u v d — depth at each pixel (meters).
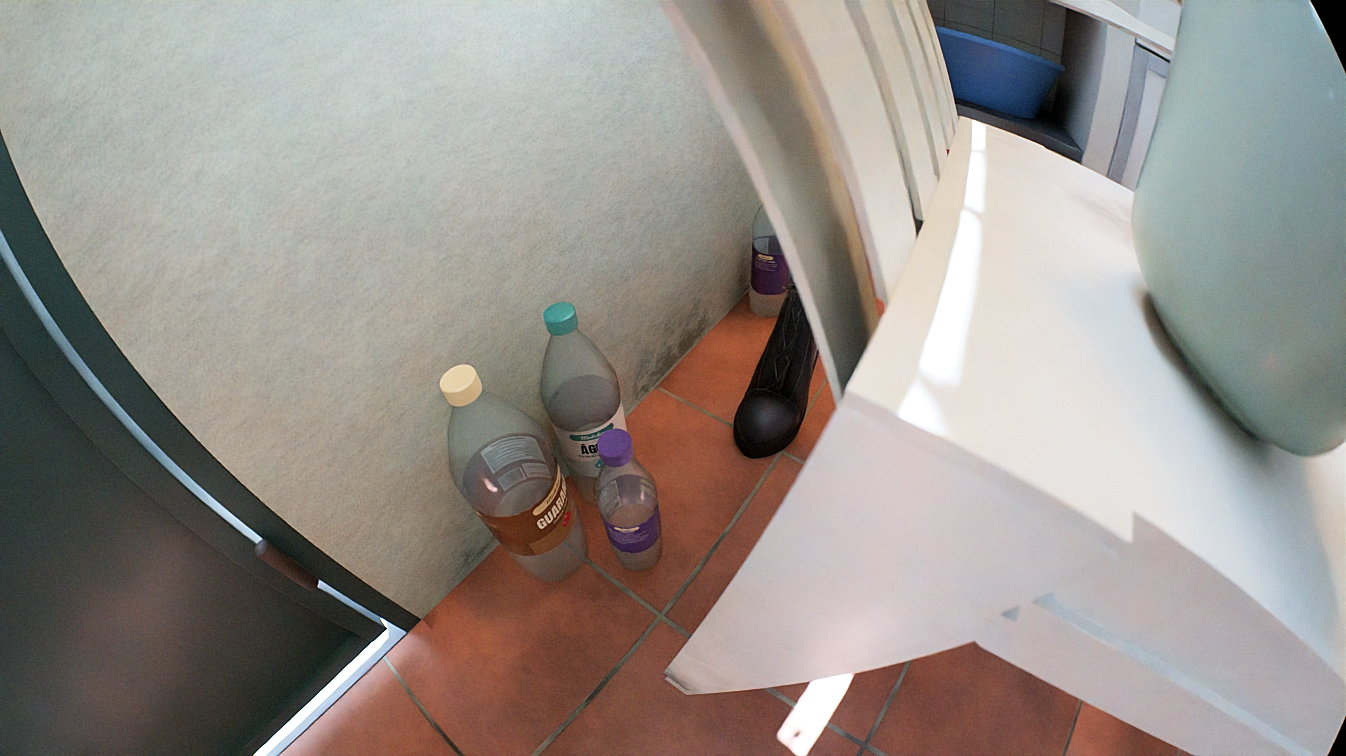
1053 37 0.544
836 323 0.136
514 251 0.430
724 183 0.675
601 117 0.431
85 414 0.165
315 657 0.423
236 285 0.240
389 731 0.430
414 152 0.305
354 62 0.231
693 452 0.672
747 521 0.582
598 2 0.350
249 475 0.295
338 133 0.251
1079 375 0.084
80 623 0.171
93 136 0.113
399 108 0.277
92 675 0.175
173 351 0.215
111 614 0.201
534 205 0.422
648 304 0.652
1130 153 0.355
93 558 0.186
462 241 0.379
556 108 0.385
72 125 0.096
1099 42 0.302
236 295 0.242
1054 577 0.072
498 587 0.565
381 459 0.403
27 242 0.097
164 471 0.229
